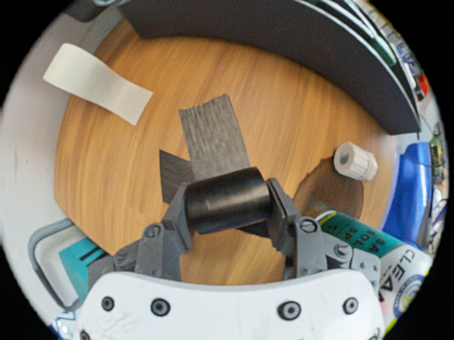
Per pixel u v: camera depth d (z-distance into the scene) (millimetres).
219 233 113
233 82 102
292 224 59
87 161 115
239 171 83
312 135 103
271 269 114
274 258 113
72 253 133
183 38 99
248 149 107
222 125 105
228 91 103
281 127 104
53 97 85
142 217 116
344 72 67
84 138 113
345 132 100
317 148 103
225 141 106
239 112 104
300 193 107
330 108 99
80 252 151
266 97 102
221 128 105
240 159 106
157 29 79
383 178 99
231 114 103
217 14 60
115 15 83
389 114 61
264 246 112
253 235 112
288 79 99
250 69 100
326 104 99
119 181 114
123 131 110
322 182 105
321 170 104
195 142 107
